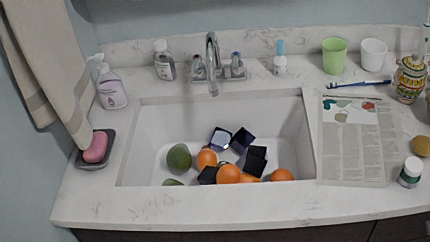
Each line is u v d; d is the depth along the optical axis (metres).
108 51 1.097
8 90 0.640
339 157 0.778
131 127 0.944
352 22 1.001
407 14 0.958
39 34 0.619
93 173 0.836
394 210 0.661
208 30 1.054
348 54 1.047
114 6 1.009
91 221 0.738
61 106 0.680
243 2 0.987
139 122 1.018
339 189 0.719
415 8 0.939
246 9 1.001
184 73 1.073
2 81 0.620
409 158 0.681
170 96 1.009
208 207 0.734
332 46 0.984
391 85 0.925
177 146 1.000
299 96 0.985
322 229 0.746
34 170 0.719
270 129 1.054
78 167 0.856
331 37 0.969
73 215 0.753
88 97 0.840
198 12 1.015
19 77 0.623
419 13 0.948
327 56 0.947
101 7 1.012
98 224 0.740
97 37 1.084
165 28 1.056
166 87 1.036
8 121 0.637
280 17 1.011
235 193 0.750
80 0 0.968
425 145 0.713
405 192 0.683
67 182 0.825
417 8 0.938
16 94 0.668
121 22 1.046
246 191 0.750
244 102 1.014
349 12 0.980
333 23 1.010
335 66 0.957
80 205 0.772
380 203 0.677
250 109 1.024
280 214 0.699
